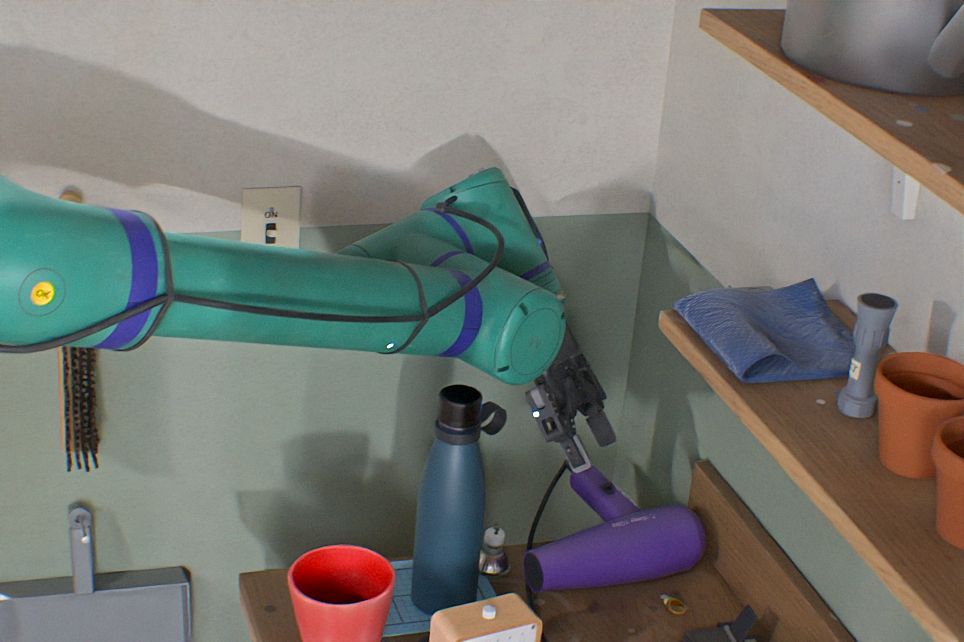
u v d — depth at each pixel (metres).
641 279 2.157
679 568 1.892
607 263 2.135
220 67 1.862
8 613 2.065
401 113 1.956
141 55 1.827
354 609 1.654
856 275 1.646
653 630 1.819
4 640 2.069
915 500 1.327
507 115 2.000
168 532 2.106
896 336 1.582
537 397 1.783
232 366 2.032
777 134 1.783
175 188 1.908
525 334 1.629
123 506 2.069
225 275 1.362
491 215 1.788
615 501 1.954
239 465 2.095
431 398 2.141
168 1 1.810
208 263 1.352
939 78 1.295
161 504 2.085
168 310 1.319
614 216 2.108
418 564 1.784
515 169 2.035
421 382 2.126
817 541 1.752
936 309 1.513
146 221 1.310
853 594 1.685
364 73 1.920
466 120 1.986
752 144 1.840
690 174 1.997
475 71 1.962
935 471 1.360
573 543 1.841
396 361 2.101
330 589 1.752
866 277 1.628
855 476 1.354
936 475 1.272
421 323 1.541
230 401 2.052
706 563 1.948
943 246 1.496
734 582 1.895
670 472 2.105
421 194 2.011
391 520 2.205
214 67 1.860
